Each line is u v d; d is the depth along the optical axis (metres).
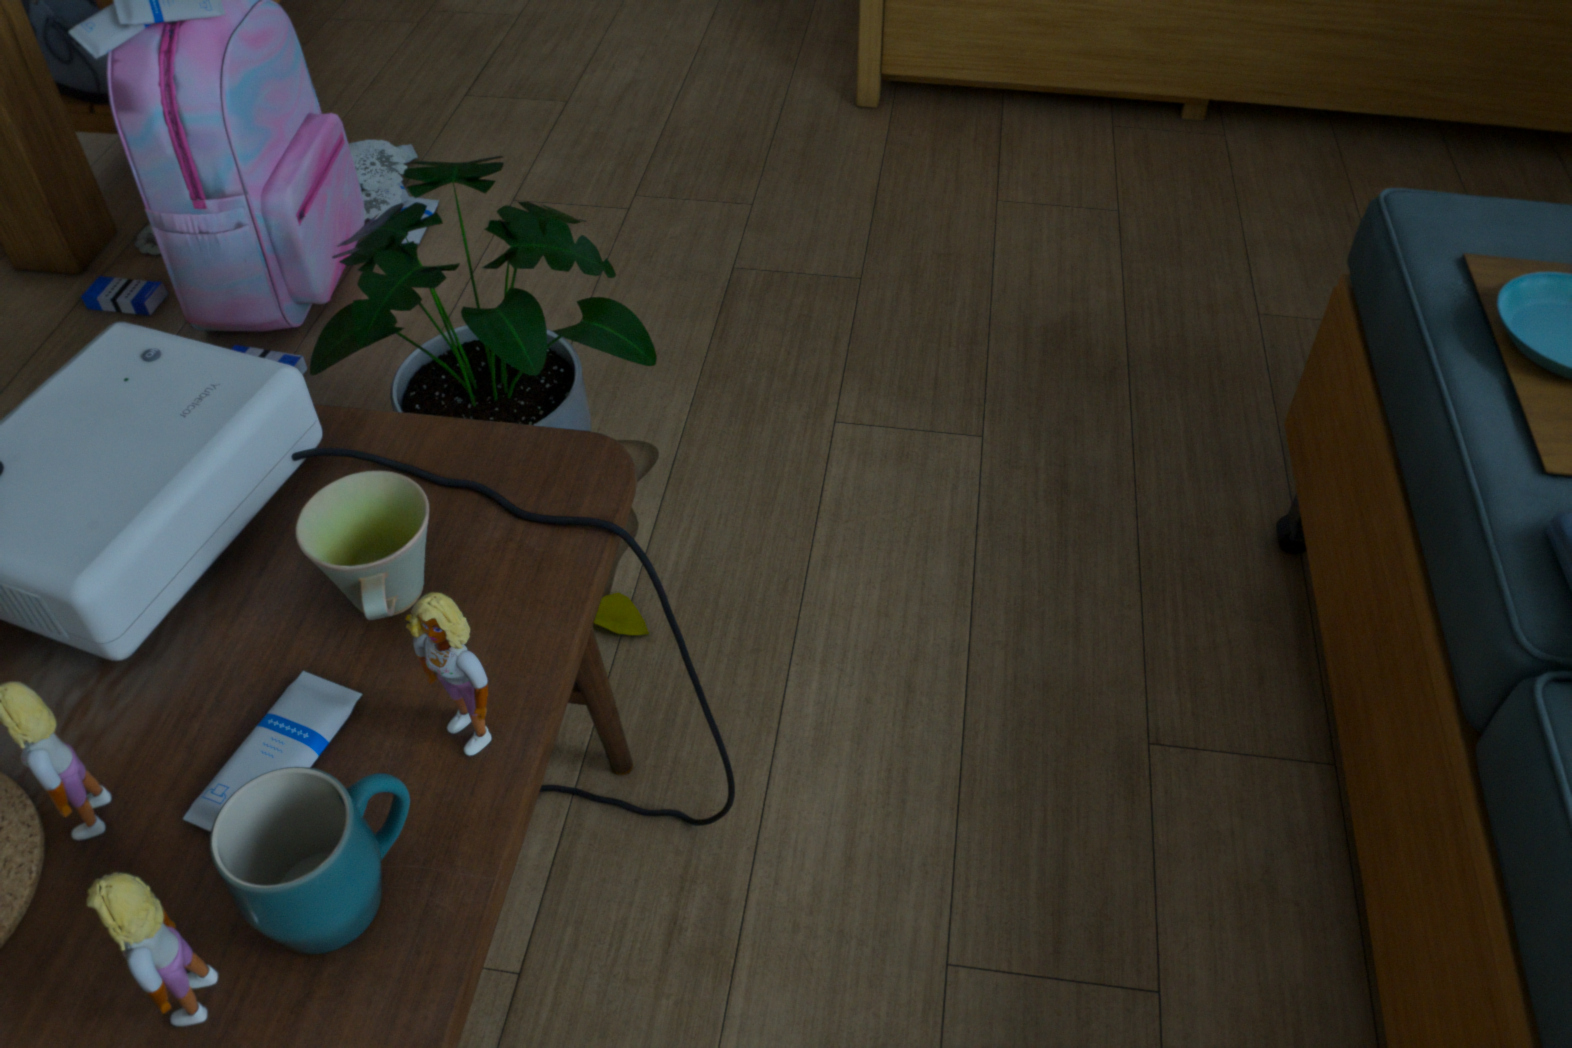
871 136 2.159
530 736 0.828
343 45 2.424
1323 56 2.038
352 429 1.035
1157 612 1.434
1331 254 1.915
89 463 0.877
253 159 1.634
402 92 2.288
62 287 1.888
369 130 2.194
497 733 0.829
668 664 1.390
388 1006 0.703
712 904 1.194
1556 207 1.245
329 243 1.793
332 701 0.833
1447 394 1.057
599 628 1.425
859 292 1.852
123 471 0.871
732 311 1.824
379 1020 0.697
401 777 0.806
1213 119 2.197
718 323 1.805
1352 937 1.161
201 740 0.826
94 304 1.837
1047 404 1.680
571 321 1.811
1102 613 1.434
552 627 0.890
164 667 0.868
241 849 0.714
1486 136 2.163
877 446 1.626
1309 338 1.774
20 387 1.726
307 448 0.980
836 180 2.063
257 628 0.891
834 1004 1.126
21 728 0.693
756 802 1.270
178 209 1.627
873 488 1.574
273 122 1.686
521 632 0.887
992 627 1.421
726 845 1.237
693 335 1.786
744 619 1.432
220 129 1.561
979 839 1.239
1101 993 1.130
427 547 0.944
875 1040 1.103
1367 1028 1.102
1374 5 1.965
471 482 0.982
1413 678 1.055
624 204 2.020
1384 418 1.203
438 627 0.736
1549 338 1.079
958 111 2.217
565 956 1.159
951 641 1.408
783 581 1.471
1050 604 1.443
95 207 1.922
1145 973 1.142
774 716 1.341
